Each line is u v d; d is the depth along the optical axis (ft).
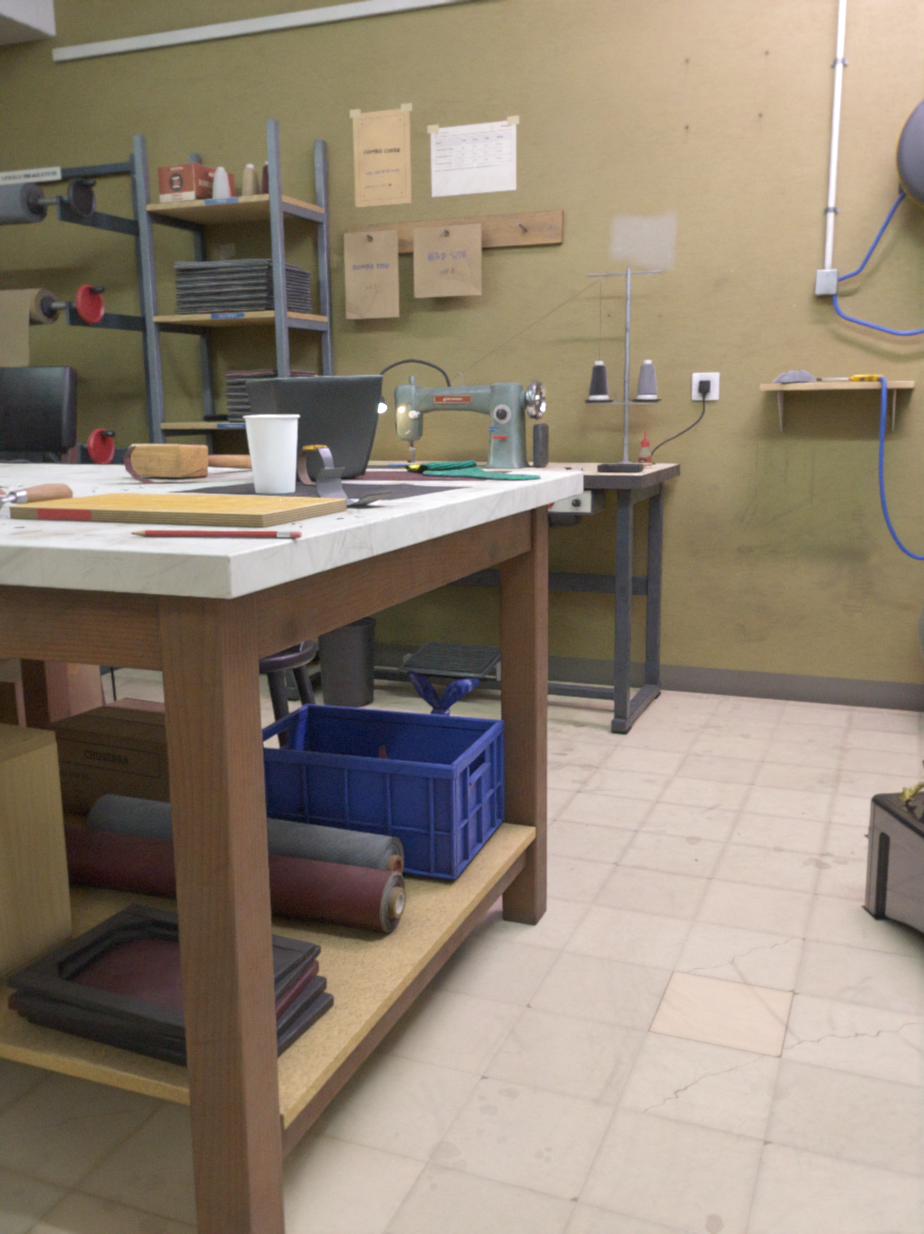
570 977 6.239
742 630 11.866
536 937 6.705
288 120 12.704
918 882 6.438
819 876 7.512
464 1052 5.539
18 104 13.996
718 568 11.838
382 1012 4.778
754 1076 5.322
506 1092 5.218
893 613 11.273
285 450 5.201
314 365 13.153
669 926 6.825
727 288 11.285
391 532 4.188
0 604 3.803
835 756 9.993
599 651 12.501
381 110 12.278
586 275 11.783
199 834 3.628
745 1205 4.483
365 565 4.440
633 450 11.941
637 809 8.762
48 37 13.642
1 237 14.468
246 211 12.413
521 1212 4.456
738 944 6.594
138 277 13.653
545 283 11.959
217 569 3.216
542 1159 4.761
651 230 11.454
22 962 5.059
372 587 4.510
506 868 6.223
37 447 10.863
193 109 13.118
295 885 5.412
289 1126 4.211
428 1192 4.573
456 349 12.466
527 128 11.729
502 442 11.286
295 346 13.199
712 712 11.424
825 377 11.099
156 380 12.649
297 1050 4.426
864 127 10.570
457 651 12.137
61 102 13.762
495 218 11.967
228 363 13.576
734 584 11.807
